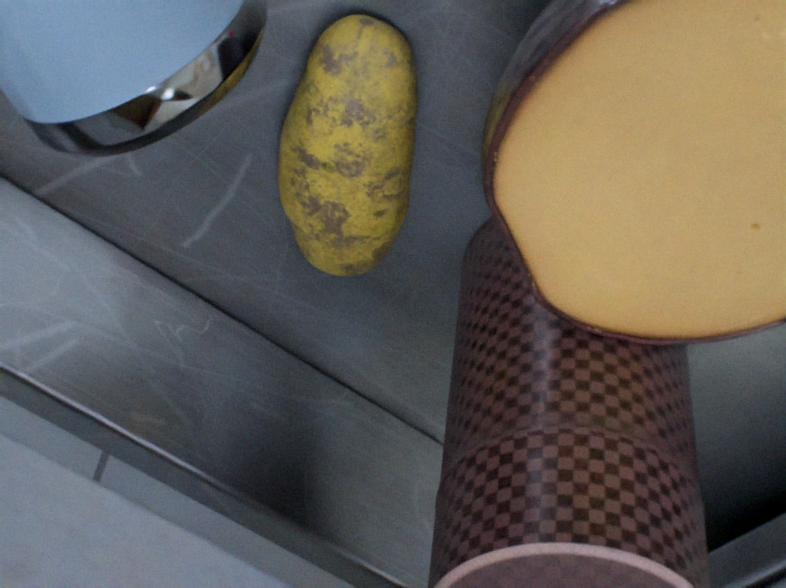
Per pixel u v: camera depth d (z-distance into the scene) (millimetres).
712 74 311
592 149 325
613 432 346
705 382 483
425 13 386
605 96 314
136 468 434
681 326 371
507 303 395
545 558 319
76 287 445
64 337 429
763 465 512
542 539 319
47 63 318
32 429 416
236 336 483
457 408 383
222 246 464
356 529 466
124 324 450
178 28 322
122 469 431
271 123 422
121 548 348
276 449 463
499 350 381
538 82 311
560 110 316
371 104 374
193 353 463
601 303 363
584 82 311
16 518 332
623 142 324
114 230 465
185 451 435
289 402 481
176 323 466
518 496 332
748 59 308
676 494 342
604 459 338
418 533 487
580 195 335
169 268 476
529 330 380
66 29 311
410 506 492
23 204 451
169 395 444
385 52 369
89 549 341
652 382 368
